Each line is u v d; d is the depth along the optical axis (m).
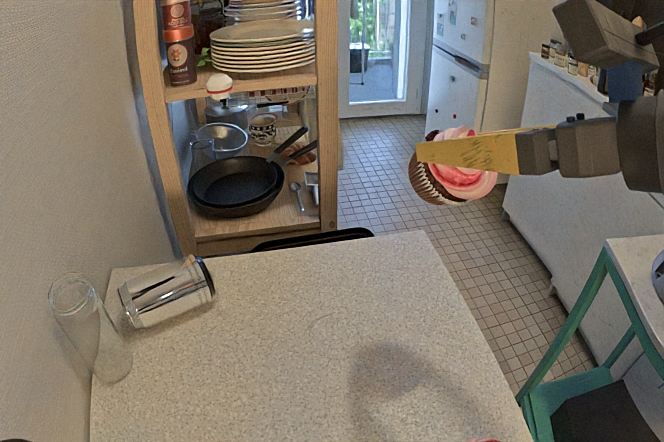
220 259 0.587
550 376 1.146
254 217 1.069
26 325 0.282
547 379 1.138
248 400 0.401
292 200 1.130
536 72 1.396
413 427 0.369
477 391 0.398
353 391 0.411
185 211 0.954
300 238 1.009
